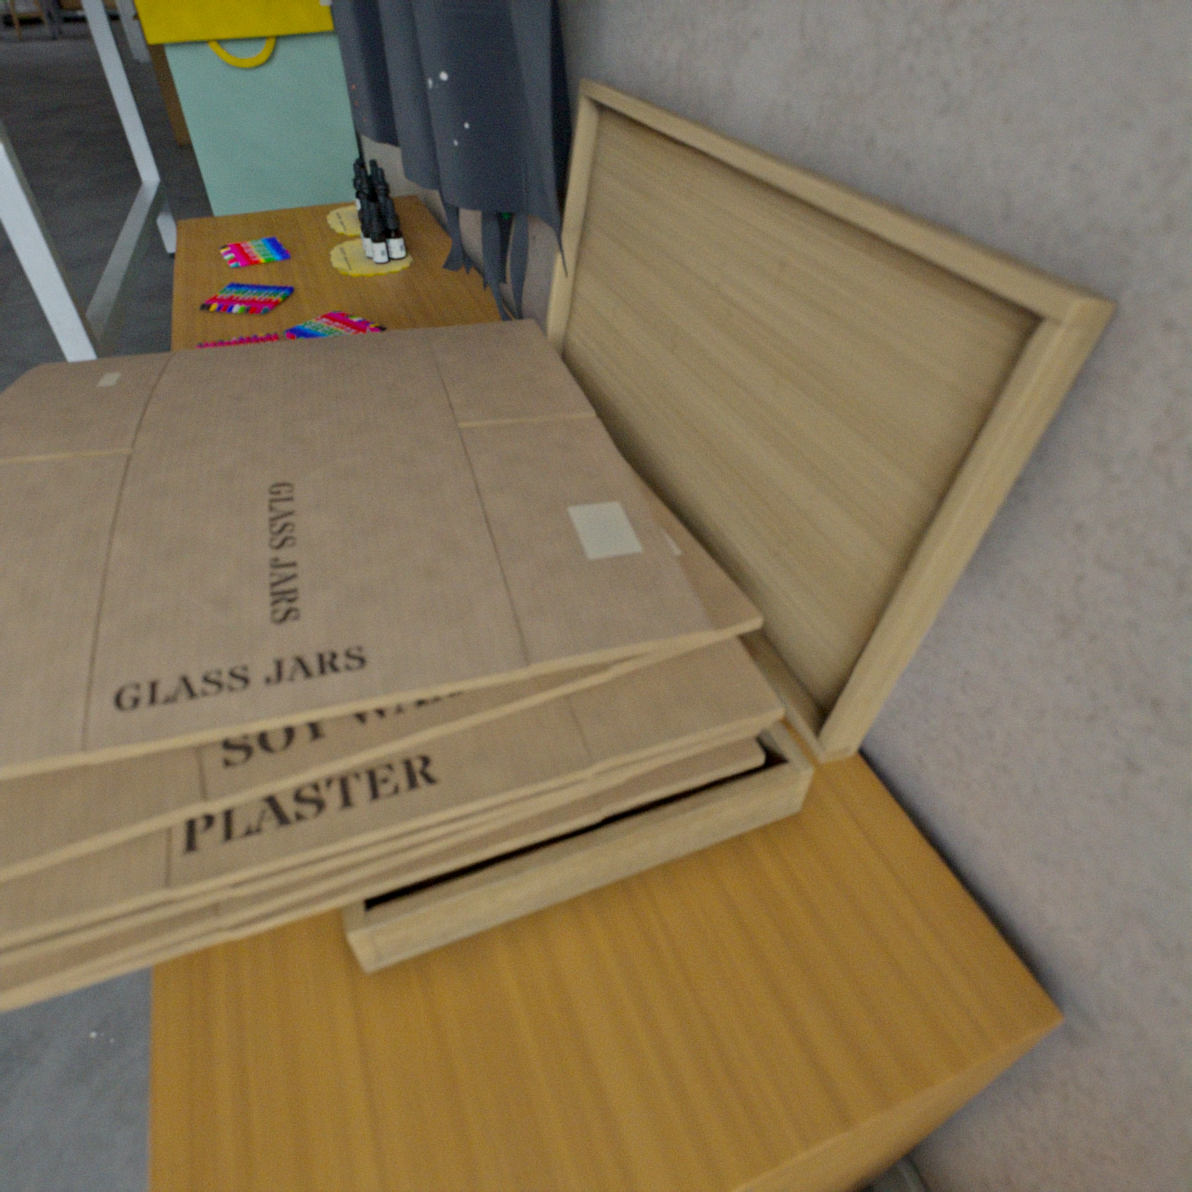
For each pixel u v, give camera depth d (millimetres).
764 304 469
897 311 375
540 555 463
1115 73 265
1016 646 373
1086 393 306
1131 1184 386
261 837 354
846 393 413
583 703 414
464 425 563
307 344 678
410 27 723
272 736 381
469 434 550
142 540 441
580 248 702
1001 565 370
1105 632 325
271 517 465
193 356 649
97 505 458
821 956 403
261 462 503
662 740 396
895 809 469
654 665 434
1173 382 274
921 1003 386
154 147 3474
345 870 373
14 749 354
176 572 427
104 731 364
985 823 425
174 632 401
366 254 1179
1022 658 371
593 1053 369
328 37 1918
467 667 403
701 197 517
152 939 347
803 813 467
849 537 423
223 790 359
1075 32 274
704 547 561
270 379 602
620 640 422
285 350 663
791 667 482
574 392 614
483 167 727
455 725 393
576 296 721
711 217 509
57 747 357
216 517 460
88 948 343
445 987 391
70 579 416
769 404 475
